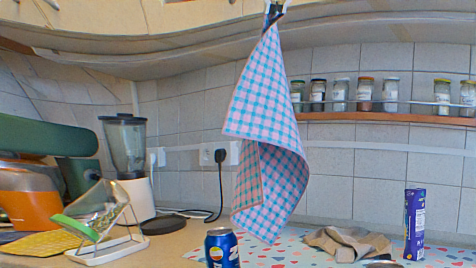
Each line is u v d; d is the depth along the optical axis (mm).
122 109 1104
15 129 868
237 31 630
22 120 880
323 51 851
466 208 892
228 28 601
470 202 885
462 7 510
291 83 850
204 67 948
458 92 805
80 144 990
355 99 875
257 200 407
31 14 674
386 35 742
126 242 737
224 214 1084
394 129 876
